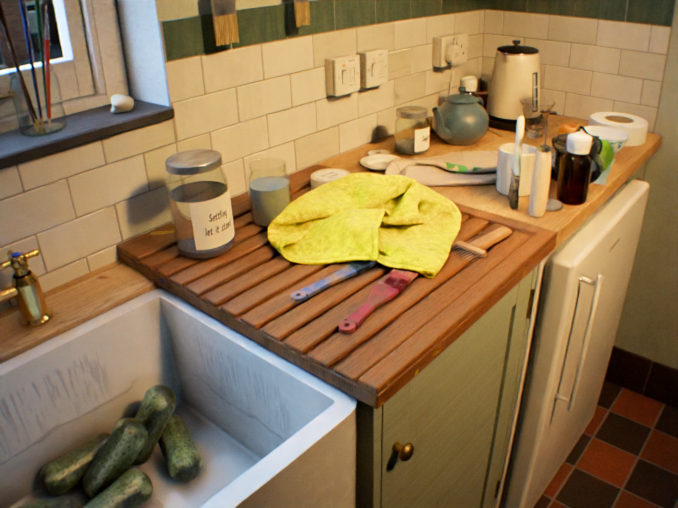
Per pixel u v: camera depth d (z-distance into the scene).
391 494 0.872
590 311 1.095
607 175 1.275
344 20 1.317
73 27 1.010
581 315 1.195
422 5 1.524
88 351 0.874
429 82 1.655
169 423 0.935
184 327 0.933
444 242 0.986
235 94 1.147
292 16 1.195
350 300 0.859
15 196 0.869
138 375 0.962
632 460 1.646
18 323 0.868
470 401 1.033
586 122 1.673
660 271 1.714
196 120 1.095
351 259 0.944
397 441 0.826
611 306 1.430
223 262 0.975
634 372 1.889
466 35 1.670
